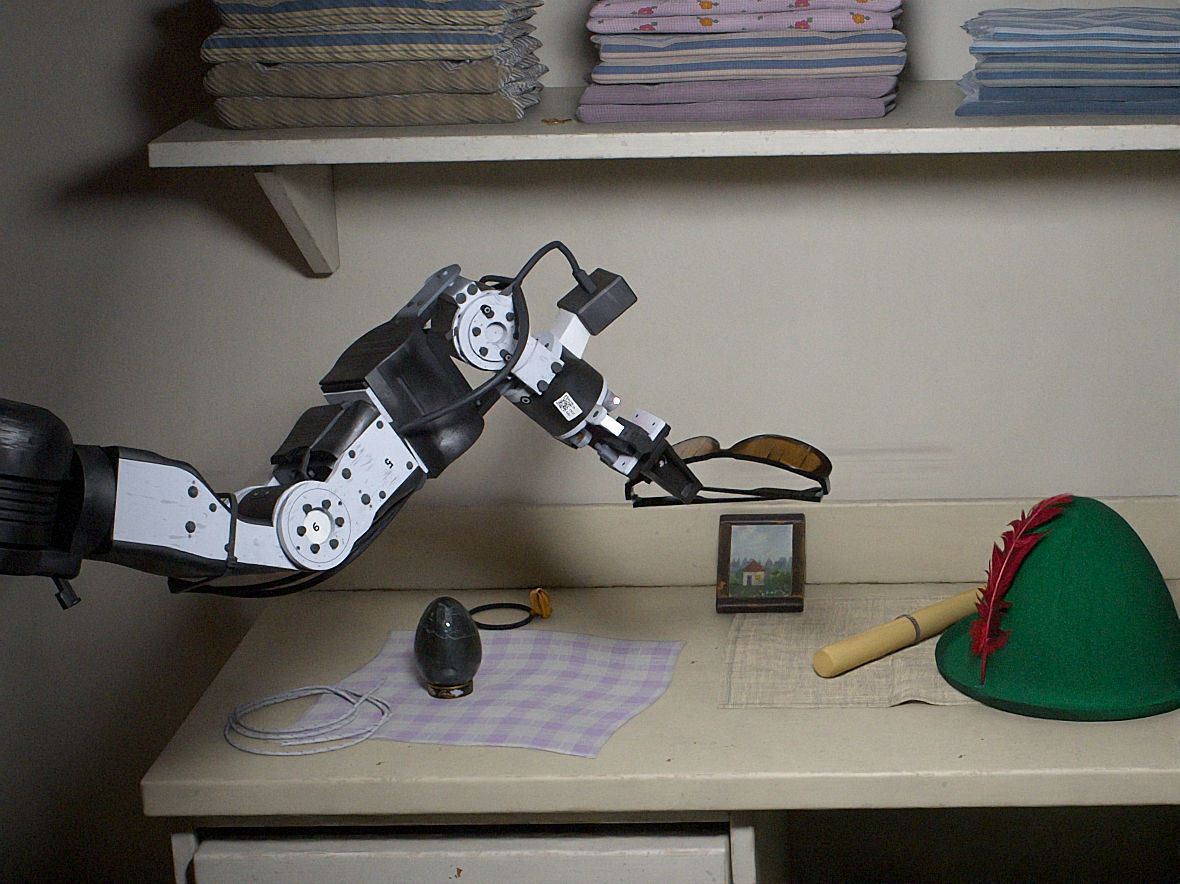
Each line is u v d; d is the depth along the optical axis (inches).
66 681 97.34
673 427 94.24
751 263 92.39
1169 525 94.67
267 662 88.66
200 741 81.98
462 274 92.55
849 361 93.46
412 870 80.09
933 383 93.70
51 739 98.06
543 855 79.92
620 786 78.99
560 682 86.33
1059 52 81.78
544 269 92.49
